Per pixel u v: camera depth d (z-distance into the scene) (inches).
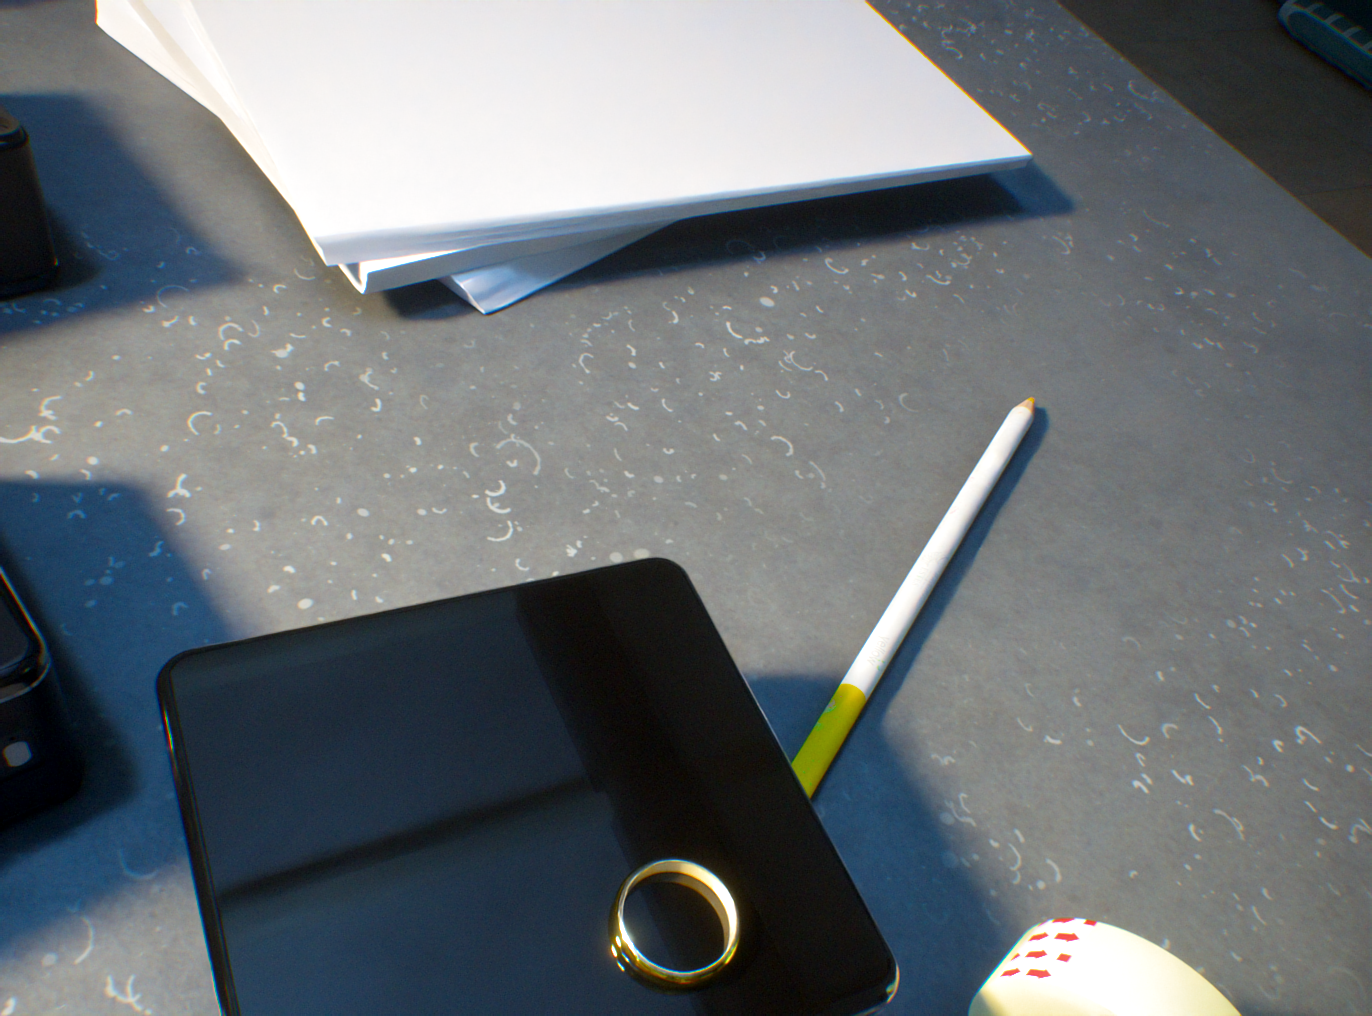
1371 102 108.29
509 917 8.24
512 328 15.53
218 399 13.62
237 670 9.07
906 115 19.25
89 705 10.82
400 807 8.60
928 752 12.42
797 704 12.47
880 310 17.55
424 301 15.52
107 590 11.65
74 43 17.66
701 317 16.54
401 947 7.95
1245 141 97.93
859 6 21.63
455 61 17.40
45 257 13.90
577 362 15.36
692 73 18.68
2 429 12.69
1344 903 12.27
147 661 11.23
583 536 13.40
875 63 20.25
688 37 19.45
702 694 9.81
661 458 14.51
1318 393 18.45
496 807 8.76
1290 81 108.02
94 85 17.09
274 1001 7.57
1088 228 20.39
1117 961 8.98
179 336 14.15
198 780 8.43
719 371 15.85
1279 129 100.79
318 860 8.23
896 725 12.56
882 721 12.56
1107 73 24.77
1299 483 16.83
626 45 18.83
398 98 16.43
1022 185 20.91
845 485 14.88
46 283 14.11
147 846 10.09
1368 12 112.27
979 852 11.75
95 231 15.06
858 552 14.14
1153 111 24.00
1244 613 14.83
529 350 15.32
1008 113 22.64
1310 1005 11.42
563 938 8.22
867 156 18.12
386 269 14.56
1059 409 16.84
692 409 15.23
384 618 9.66
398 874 8.28
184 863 10.06
